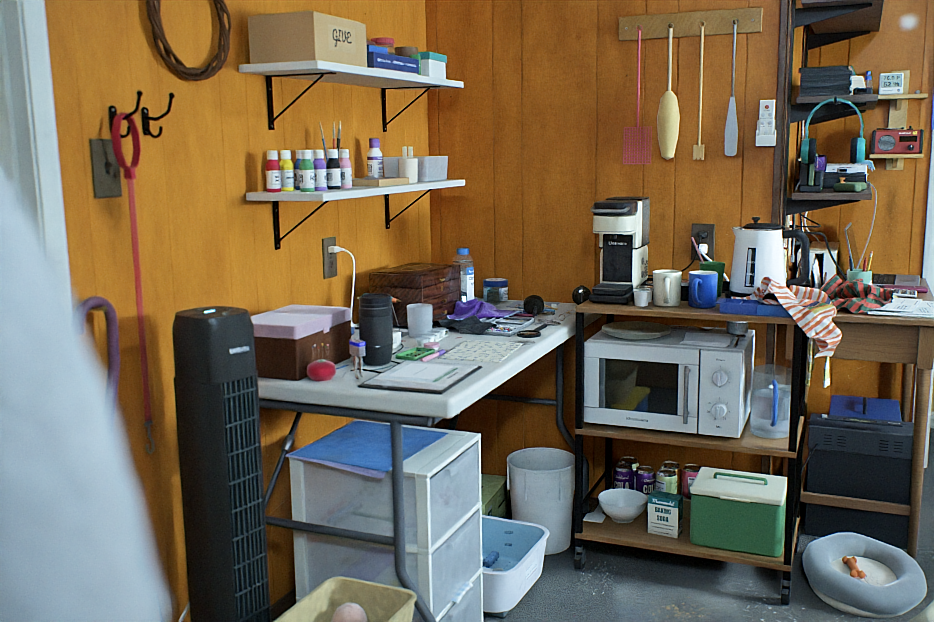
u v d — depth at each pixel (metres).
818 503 2.882
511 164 3.038
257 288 2.284
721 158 2.777
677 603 2.538
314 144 2.488
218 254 2.138
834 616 2.459
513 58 2.977
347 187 2.379
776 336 2.813
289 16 2.115
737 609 2.502
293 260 2.424
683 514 2.824
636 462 2.961
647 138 2.853
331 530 2.066
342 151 2.367
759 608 2.506
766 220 2.756
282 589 2.458
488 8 2.982
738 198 2.777
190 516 1.892
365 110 2.733
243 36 2.182
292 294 2.427
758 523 2.540
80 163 1.747
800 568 2.736
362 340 2.175
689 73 2.773
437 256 3.198
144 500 1.954
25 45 1.618
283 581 2.460
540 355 2.406
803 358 2.726
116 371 1.792
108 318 1.775
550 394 3.118
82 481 0.418
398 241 2.973
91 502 0.420
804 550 2.834
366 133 2.745
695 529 2.616
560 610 2.509
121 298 1.862
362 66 2.312
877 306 2.756
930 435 3.947
